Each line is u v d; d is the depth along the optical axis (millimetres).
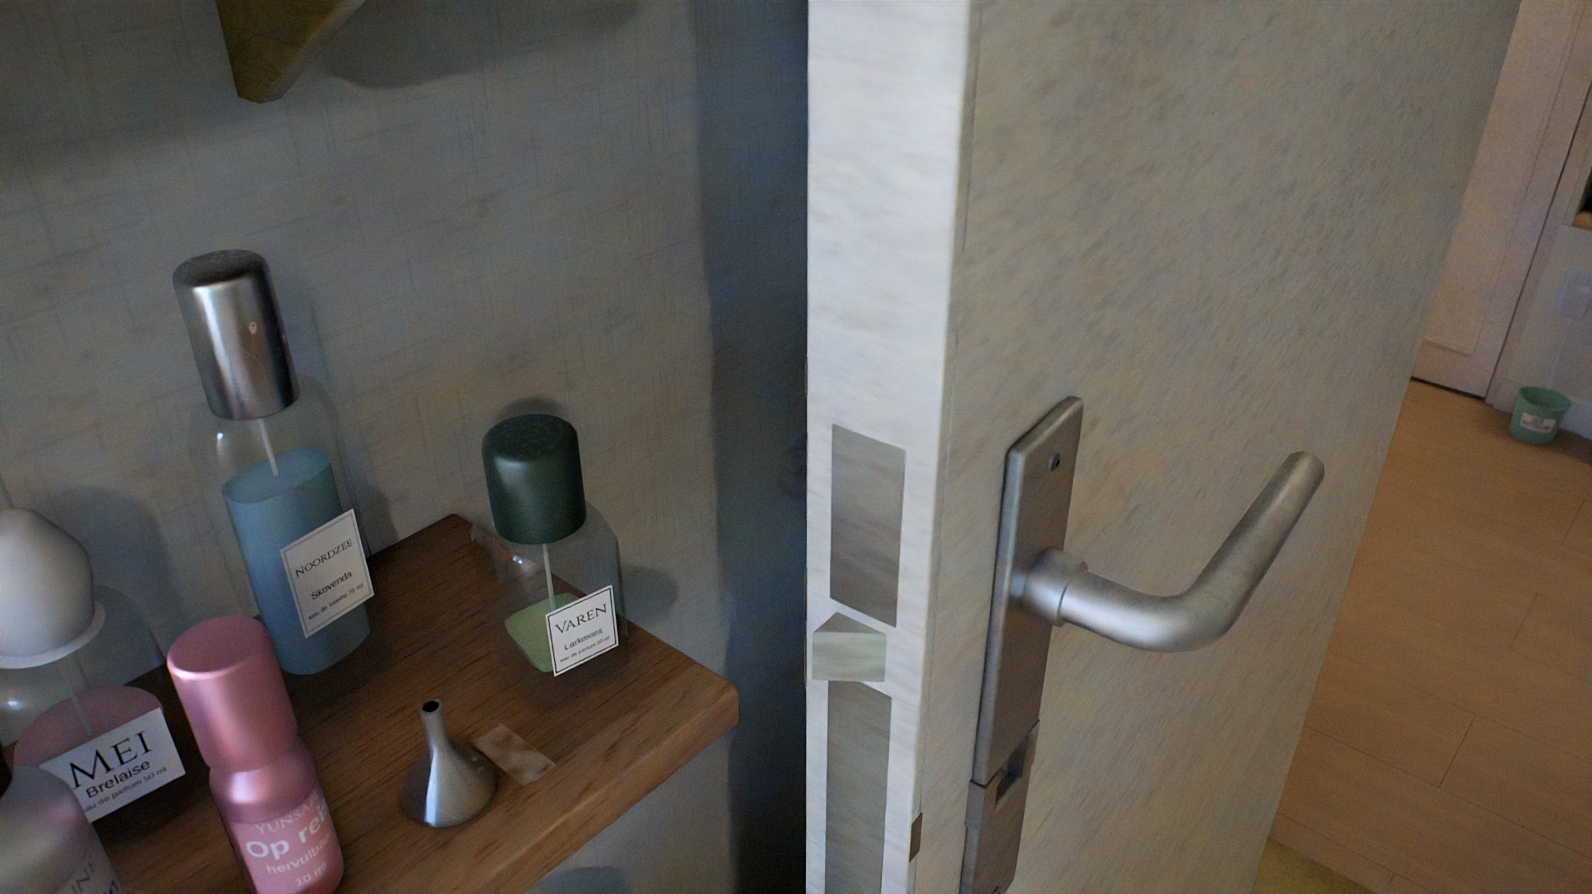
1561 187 2336
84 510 343
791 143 528
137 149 320
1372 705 1801
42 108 298
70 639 294
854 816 375
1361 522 1139
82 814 248
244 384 307
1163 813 735
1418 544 2153
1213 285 443
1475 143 946
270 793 273
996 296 288
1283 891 1510
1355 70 522
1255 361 540
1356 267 677
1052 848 522
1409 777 1676
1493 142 2381
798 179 541
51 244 311
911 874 376
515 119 411
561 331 462
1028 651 380
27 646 287
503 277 431
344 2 281
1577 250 2359
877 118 258
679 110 469
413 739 349
